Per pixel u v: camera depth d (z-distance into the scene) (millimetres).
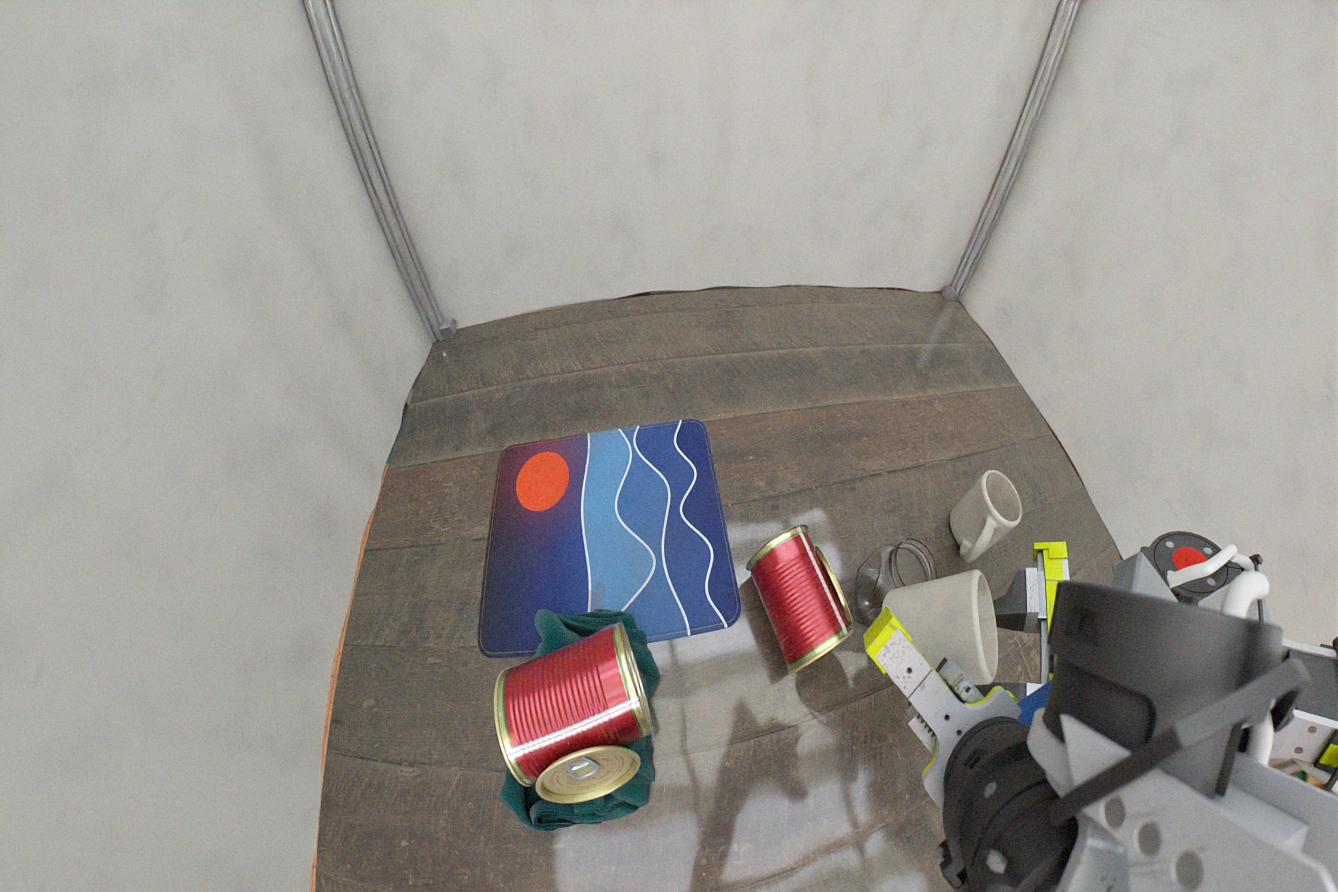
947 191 644
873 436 566
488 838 274
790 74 483
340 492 402
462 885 244
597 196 595
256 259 247
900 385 636
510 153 510
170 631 132
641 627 406
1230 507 206
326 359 380
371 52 326
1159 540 127
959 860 90
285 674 260
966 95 492
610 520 478
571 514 481
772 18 420
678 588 432
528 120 480
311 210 330
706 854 283
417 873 240
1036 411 623
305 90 270
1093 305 452
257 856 150
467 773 306
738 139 564
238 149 193
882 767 317
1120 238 365
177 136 117
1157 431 343
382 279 505
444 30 349
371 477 471
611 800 285
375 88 364
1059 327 542
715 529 474
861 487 513
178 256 145
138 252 104
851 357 672
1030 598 221
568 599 420
